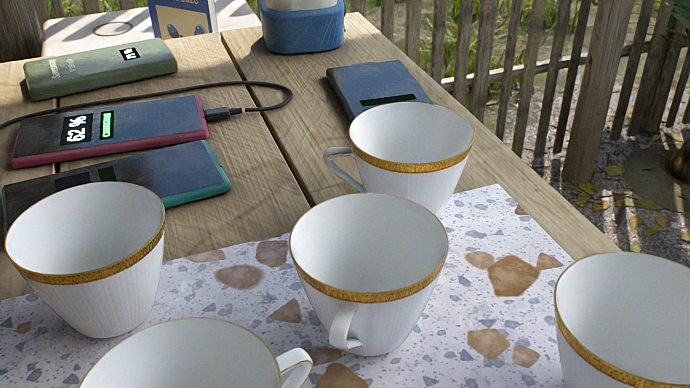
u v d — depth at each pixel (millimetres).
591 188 2054
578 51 1984
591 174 2119
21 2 1296
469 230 455
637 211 1952
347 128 587
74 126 577
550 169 2148
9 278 431
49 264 382
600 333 346
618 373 270
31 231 372
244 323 387
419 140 478
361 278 394
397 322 332
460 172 429
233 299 403
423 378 351
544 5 1850
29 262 365
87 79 650
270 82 669
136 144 556
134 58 682
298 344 373
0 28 1301
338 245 384
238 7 1333
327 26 711
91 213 397
